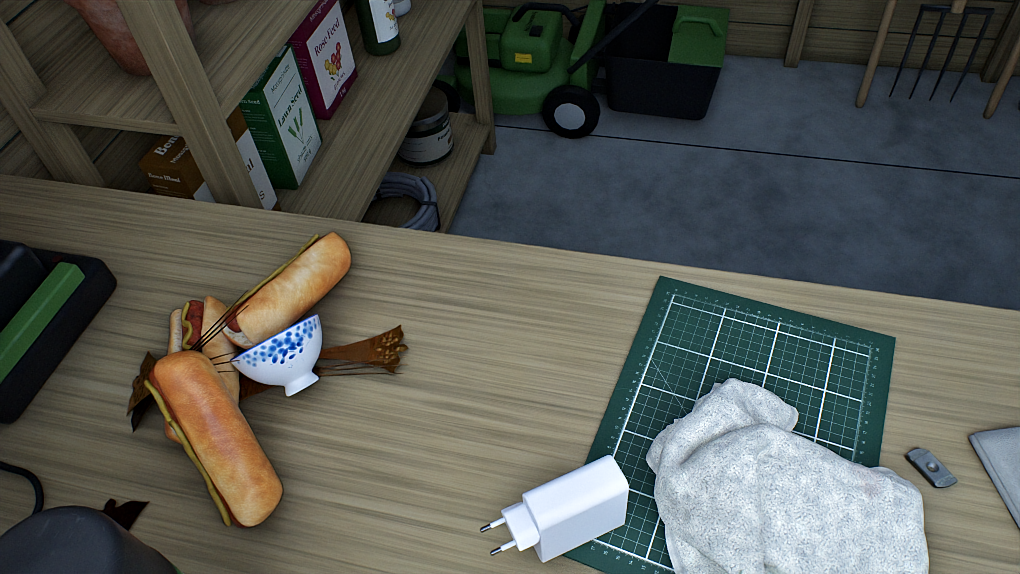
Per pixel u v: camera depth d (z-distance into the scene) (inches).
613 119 91.62
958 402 25.35
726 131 88.66
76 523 13.46
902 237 76.01
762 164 84.51
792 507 21.47
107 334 29.94
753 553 20.55
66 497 25.40
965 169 81.70
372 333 29.03
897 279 72.58
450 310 29.49
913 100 89.93
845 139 86.25
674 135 88.85
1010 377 25.82
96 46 41.34
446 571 22.88
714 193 82.04
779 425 24.20
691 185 83.11
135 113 36.94
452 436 25.87
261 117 51.43
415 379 27.50
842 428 24.91
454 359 27.96
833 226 77.65
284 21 41.65
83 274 29.43
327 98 60.76
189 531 24.30
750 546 20.60
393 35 66.45
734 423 23.34
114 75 39.31
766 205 80.29
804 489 21.75
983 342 26.81
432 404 26.76
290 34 41.94
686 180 83.69
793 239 76.87
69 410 27.70
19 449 26.76
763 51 97.02
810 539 21.28
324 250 29.19
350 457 25.62
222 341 27.22
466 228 81.24
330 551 23.54
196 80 34.63
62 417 27.52
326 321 29.58
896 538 21.83
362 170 57.32
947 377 26.00
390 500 24.50
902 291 71.60
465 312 29.37
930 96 90.19
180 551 23.89
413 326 29.11
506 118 93.24
